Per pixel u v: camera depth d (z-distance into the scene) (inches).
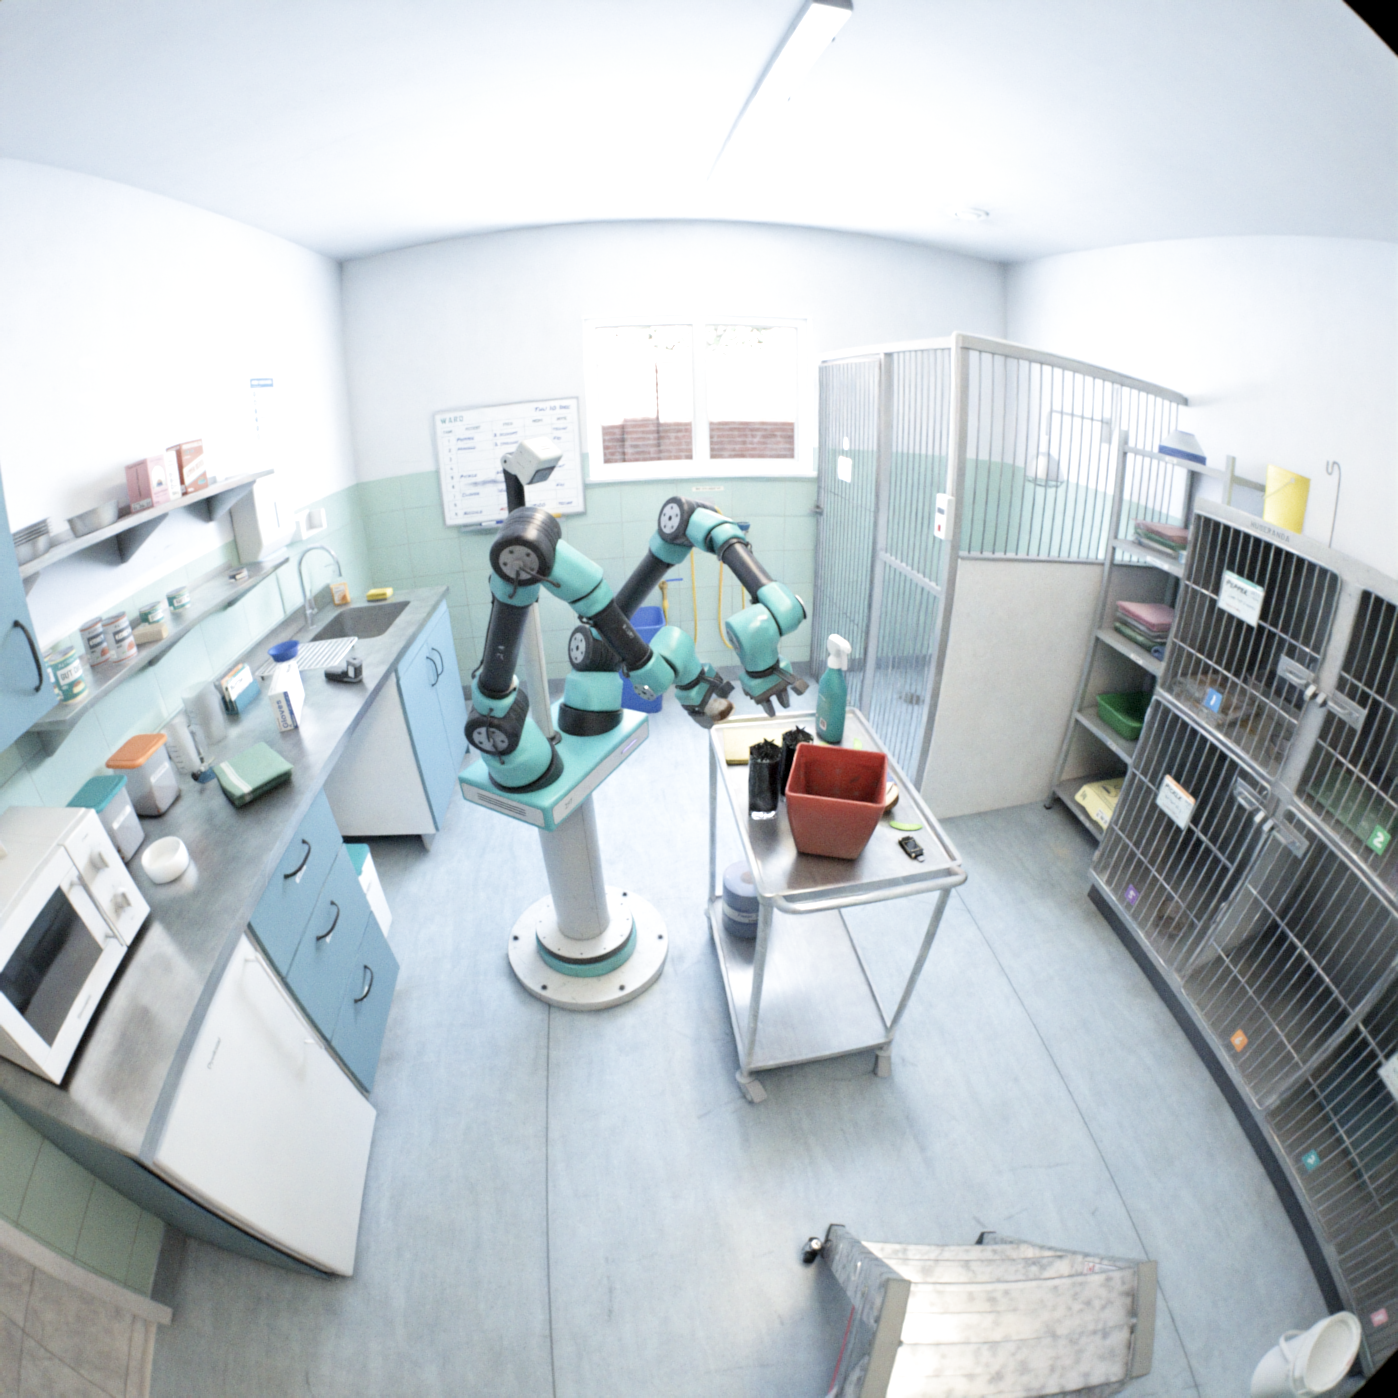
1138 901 67.73
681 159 66.94
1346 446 38.82
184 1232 31.87
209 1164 24.63
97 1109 19.25
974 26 23.54
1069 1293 15.98
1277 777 41.47
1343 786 37.16
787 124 53.07
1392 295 20.27
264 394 75.54
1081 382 94.27
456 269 99.74
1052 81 28.27
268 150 38.65
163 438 52.46
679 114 51.33
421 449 117.18
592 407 119.59
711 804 71.21
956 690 88.02
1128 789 68.70
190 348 53.83
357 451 115.10
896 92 40.17
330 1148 41.01
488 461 119.90
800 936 72.69
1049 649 86.48
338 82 30.28
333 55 25.28
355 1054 51.35
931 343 71.46
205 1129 25.95
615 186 77.99
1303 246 31.40
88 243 28.52
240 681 67.10
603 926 74.51
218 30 14.33
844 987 64.99
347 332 102.29
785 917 75.76
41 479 33.02
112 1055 23.15
